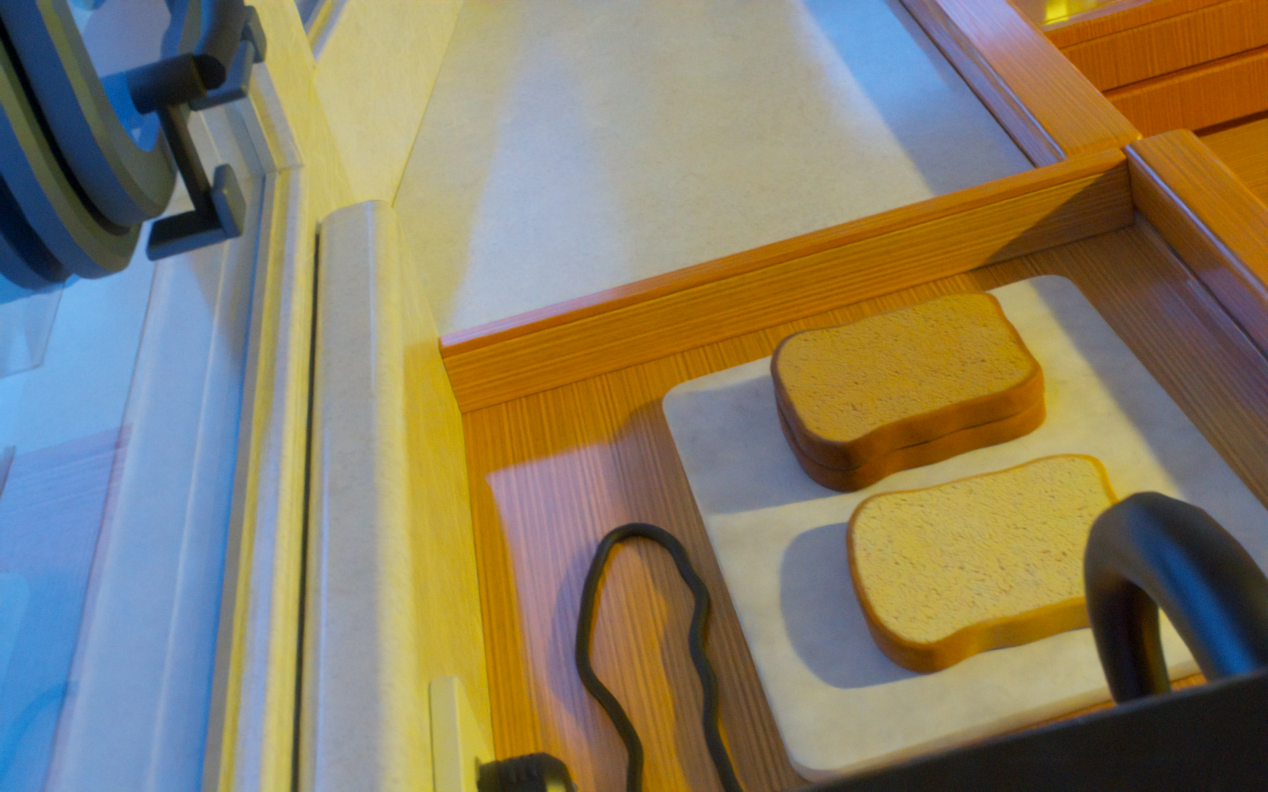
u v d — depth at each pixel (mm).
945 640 713
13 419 1134
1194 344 881
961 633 714
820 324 980
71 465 1067
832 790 290
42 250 574
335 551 683
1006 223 978
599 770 730
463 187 1204
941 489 794
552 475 918
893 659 725
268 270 866
